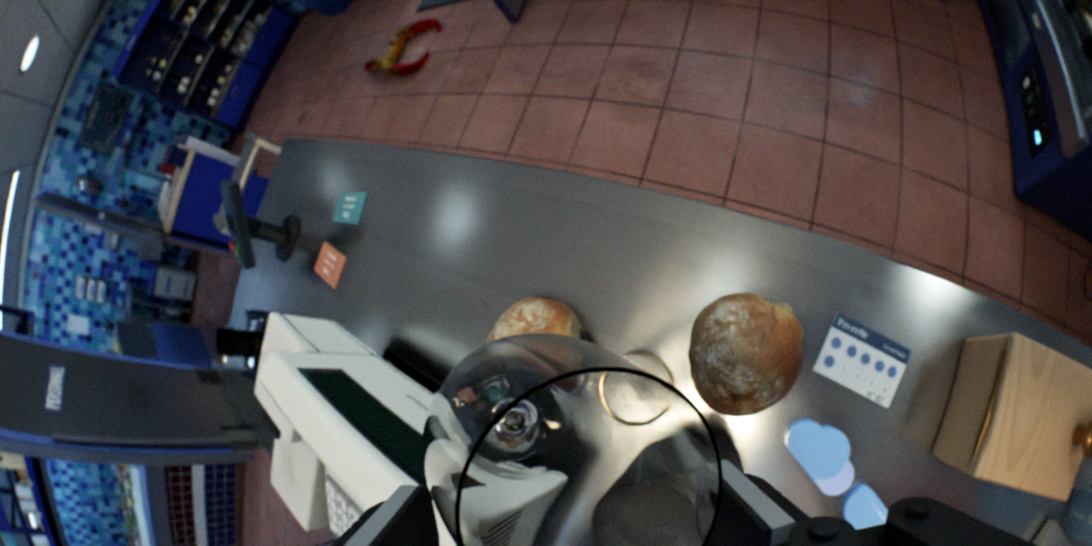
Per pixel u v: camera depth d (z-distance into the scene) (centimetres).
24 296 147.9
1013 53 50.7
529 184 43.1
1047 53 30.8
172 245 330.3
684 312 33.3
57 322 193.6
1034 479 9.3
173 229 180.6
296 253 64.2
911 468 20.8
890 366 23.7
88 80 172.8
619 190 38.2
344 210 58.4
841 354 26.1
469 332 42.9
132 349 170.3
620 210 37.7
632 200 37.4
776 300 29.8
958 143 77.8
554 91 153.8
